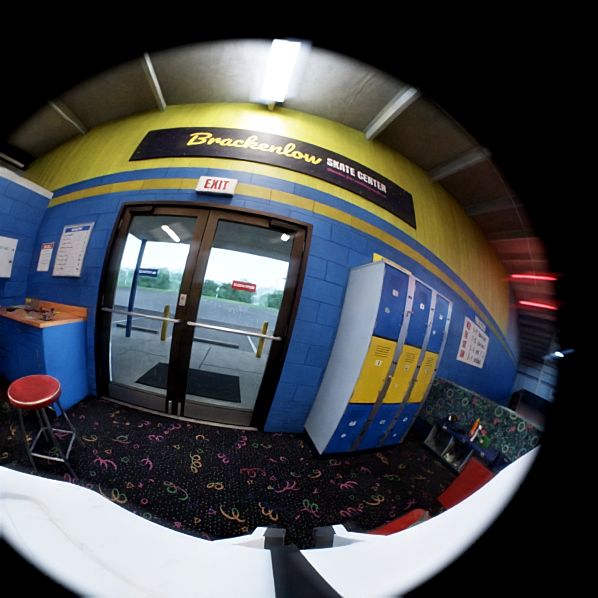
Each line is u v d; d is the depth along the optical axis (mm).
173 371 1584
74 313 1379
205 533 573
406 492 748
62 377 1137
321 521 677
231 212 1339
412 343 1113
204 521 657
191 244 1383
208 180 1186
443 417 1371
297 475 1132
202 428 1588
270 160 1178
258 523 685
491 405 679
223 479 1030
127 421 1383
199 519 665
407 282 1018
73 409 1227
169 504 723
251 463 1236
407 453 1277
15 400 410
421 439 1494
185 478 969
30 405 459
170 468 1024
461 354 1721
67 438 888
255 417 1709
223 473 1088
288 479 1087
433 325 1096
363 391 1162
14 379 940
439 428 1303
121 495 665
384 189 1231
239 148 1134
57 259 1259
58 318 1101
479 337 1708
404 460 1173
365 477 1049
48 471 529
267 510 792
